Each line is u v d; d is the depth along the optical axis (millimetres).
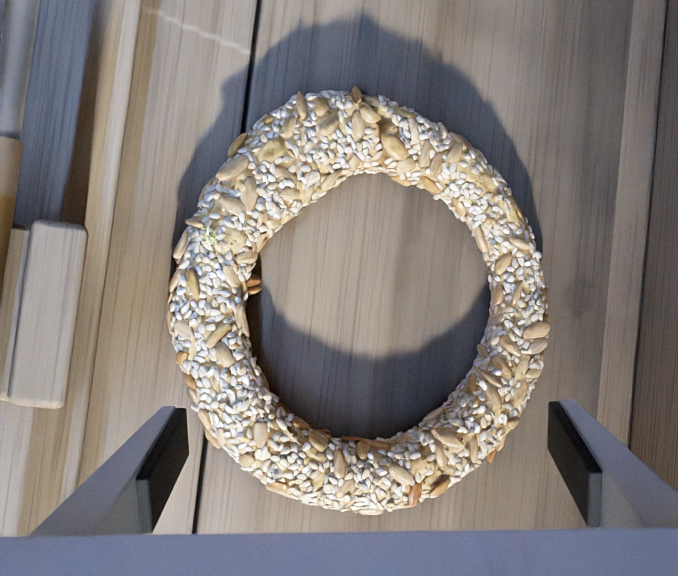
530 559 67
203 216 256
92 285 245
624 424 305
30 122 243
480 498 289
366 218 282
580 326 301
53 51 245
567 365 299
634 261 308
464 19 294
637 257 309
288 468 255
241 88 272
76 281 199
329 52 281
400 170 274
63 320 198
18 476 238
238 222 255
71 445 242
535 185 299
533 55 300
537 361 281
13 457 238
